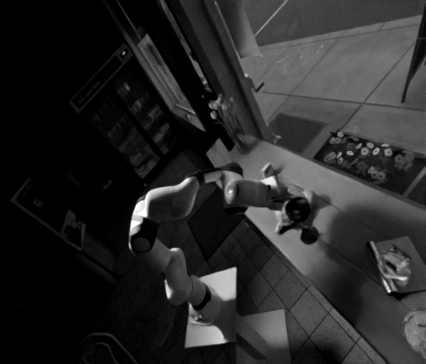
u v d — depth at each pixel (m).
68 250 3.134
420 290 0.633
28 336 3.034
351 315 0.696
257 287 1.957
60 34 4.034
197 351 1.957
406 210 0.767
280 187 0.847
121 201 4.841
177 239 3.080
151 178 4.836
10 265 4.308
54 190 4.203
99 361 2.640
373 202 0.849
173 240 3.124
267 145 1.466
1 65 3.833
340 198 0.941
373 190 0.875
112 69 3.872
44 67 4.080
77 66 4.280
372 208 0.839
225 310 1.189
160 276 2.849
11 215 4.571
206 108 2.838
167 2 1.499
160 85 4.787
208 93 2.548
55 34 4.005
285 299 1.756
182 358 2.007
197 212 3.147
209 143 3.568
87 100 3.856
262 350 1.557
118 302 3.080
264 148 1.467
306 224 0.968
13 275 4.369
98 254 3.518
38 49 3.971
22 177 4.452
